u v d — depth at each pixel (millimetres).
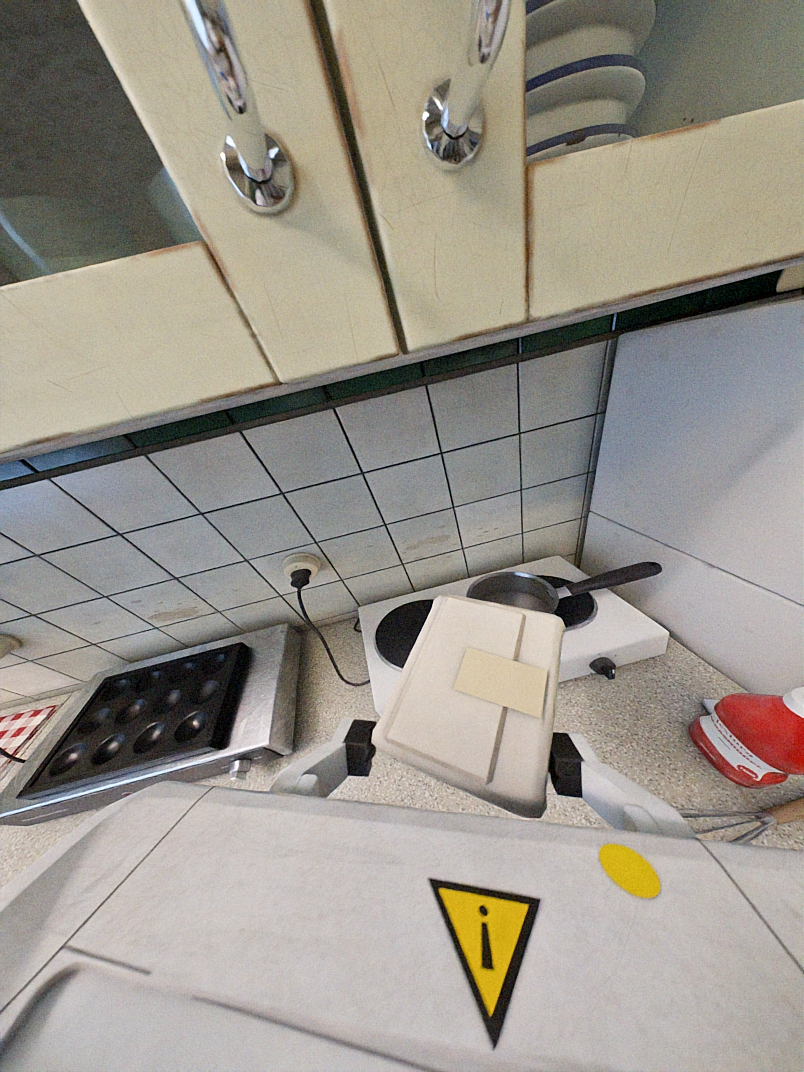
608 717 424
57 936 58
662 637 451
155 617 604
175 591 570
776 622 378
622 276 140
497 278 132
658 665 471
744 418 322
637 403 426
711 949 53
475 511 578
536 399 457
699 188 125
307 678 592
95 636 608
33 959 55
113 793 426
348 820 79
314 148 101
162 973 53
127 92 89
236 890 65
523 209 119
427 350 161
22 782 451
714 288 400
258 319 126
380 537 575
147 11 81
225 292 119
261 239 112
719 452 357
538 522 627
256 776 455
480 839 73
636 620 476
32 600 525
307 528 537
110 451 395
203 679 524
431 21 90
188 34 84
